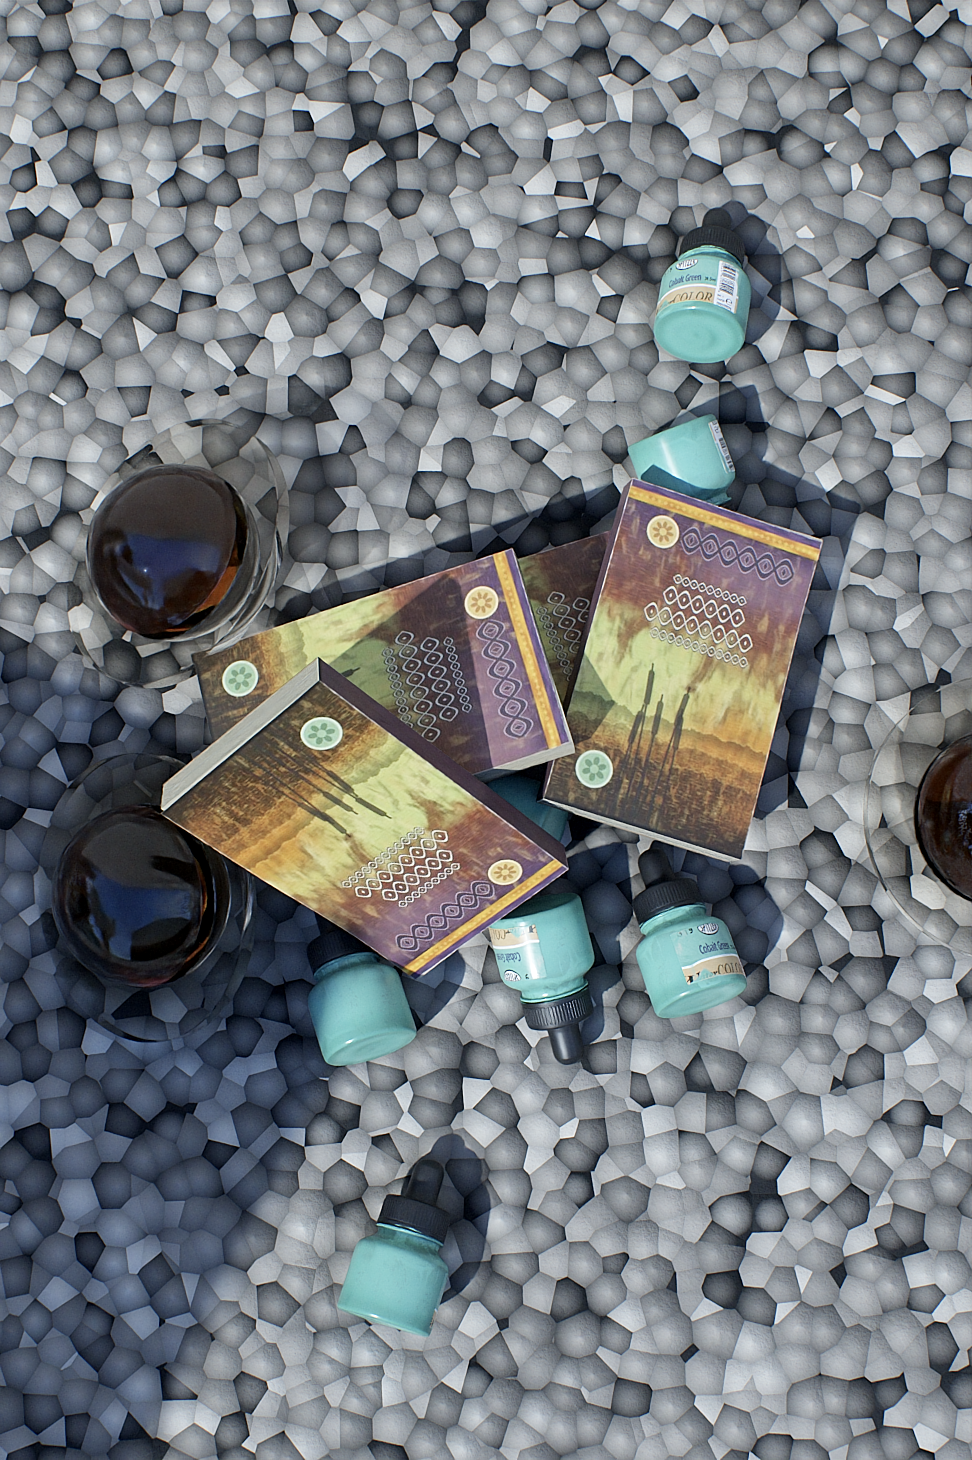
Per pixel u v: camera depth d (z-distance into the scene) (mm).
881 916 905
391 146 971
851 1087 895
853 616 927
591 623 860
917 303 948
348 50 979
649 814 851
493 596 845
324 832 812
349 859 826
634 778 852
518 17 979
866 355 945
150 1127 904
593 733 852
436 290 958
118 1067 908
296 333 958
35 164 977
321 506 944
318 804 800
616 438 944
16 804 929
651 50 973
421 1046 905
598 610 860
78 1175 902
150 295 964
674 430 884
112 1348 890
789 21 973
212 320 961
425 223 964
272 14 984
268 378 955
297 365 955
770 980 903
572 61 974
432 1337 885
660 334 921
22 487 952
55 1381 888
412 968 882
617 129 968
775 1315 881
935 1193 886
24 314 965
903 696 920
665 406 945
